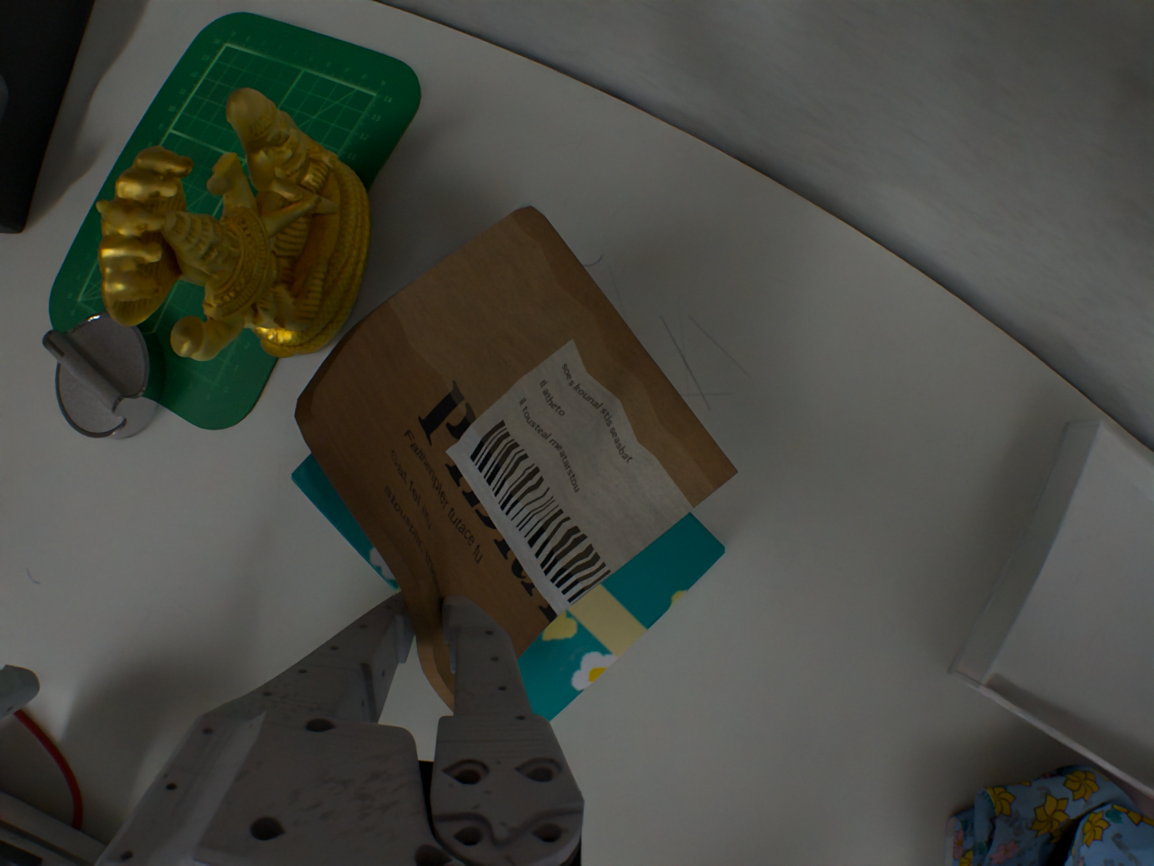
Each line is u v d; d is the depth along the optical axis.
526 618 0.177
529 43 0.256
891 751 0.236
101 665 0.236
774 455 0.241
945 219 0.220
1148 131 0.127
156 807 0.071
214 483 0.240
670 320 0.243
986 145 0.169
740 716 0.237
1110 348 0.217
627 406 0.182
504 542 0.175
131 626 0.237
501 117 0.246
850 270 0.244
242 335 0.240
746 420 0.242
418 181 0.245
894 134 0.193
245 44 0.246
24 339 0.242
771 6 0.168
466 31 0.268
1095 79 0.123
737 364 0.242
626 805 0.235
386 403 0.150
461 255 0.172
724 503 0.240
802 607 0.239
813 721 0.237
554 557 0.179
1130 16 0.108
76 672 0.236
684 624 0.238
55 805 0.233
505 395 0.176
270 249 0.198
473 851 0.067
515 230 0.177
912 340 0.243
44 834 0.217
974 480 0.241
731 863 0.234
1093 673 0.233
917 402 0.242
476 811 0.071
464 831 0.071
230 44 0.246
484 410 0.173
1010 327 0.259
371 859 0.063
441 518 0.161
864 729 0.237
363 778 0.075
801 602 0.239
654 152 0.246
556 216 0.245
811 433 0.242
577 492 0.180
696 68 0.220
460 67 0.247
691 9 0.189
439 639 0.151
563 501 0.180
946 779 0.235
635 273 0.244
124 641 0.237
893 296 0.244
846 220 0.265
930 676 0.238
